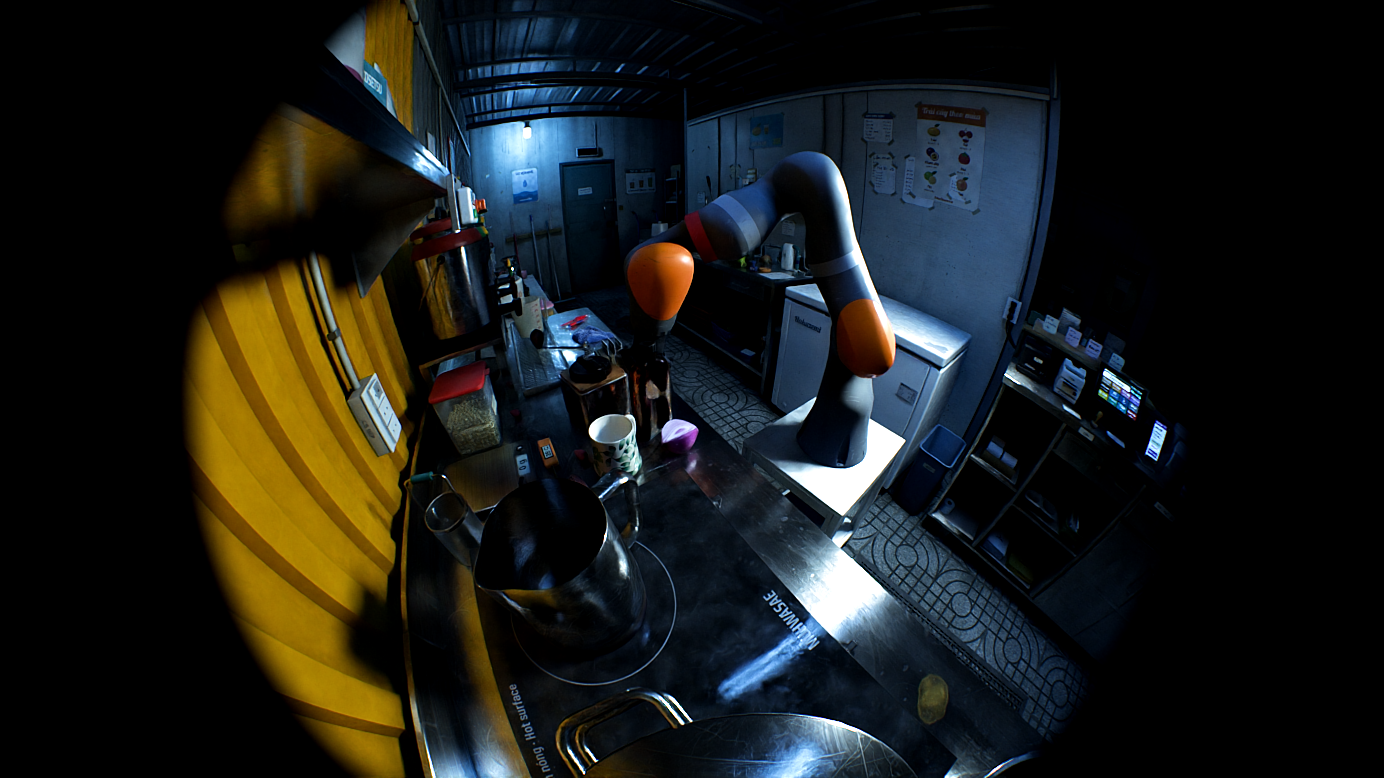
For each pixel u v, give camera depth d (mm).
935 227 1325
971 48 766
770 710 226
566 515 338
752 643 295
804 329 1723
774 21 1052
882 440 968
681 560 393
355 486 308
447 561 416
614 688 249
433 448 607
